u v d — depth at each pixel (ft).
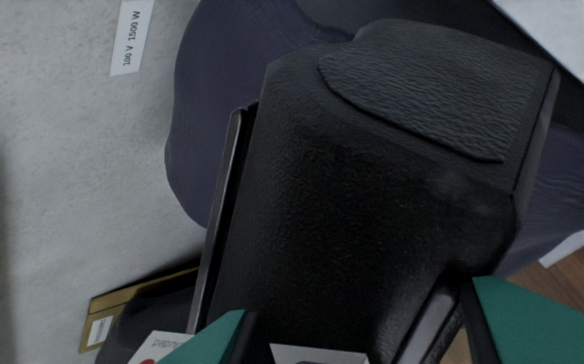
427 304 0.212
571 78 1.615
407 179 0.211
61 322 3.147
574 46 1.154
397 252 0.224
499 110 0.277
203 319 0.396
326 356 0.248
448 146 0.223
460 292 0.205
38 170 1.821
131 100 1.803
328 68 0.273
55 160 1.830
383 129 0.226
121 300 3.278
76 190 2.064
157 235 2.909
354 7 1.381
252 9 1.269
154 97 1.864
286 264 0.261
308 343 0.272
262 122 0.277
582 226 1.568
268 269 0.271
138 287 3.247
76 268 2.650
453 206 0.204
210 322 0.368
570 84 1.560
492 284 0.201
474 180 0.205
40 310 2.819
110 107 1.768
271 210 0.261
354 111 0.236
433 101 0.266
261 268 0.275
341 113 0.231
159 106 1.926
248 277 0.290
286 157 0.245
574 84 1.570
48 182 1.912
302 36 1.216
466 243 0.206
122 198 2.332
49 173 1.872
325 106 0.234
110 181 2.156
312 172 0.233
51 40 1.398
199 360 0.203
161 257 3.230
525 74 0.354
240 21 1.305
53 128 1.688
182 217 2.906
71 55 1.481
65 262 2.523
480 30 1.568
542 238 1.683
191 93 1.509
